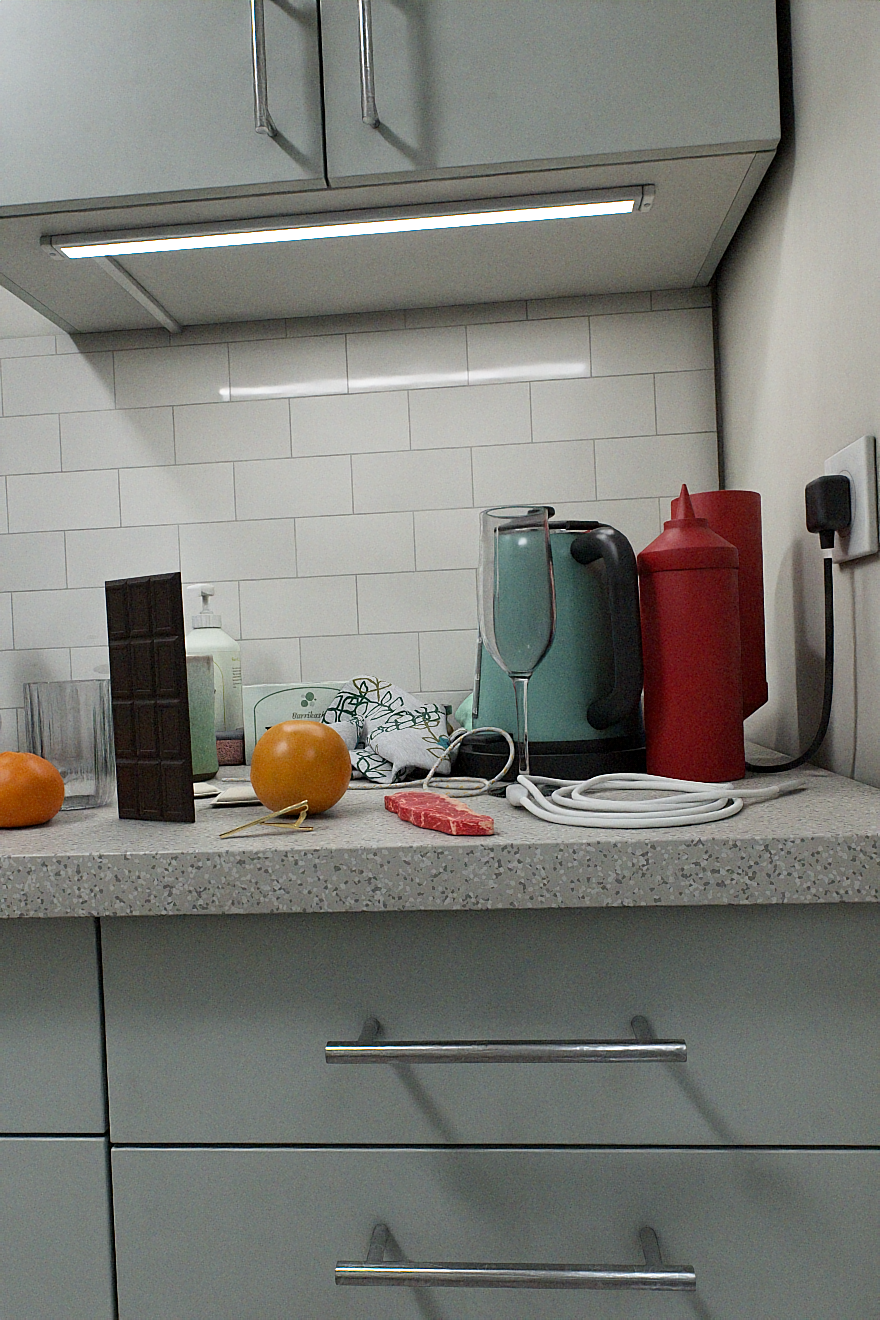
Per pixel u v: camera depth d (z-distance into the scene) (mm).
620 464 1107
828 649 690
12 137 841
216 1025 562
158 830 603
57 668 1170
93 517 1163
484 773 781
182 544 1154
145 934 565
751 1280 537
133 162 832
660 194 870
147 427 1156
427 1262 516
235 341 1145
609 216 909
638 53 793
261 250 952
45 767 646
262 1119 561
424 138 809
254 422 1144
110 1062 568
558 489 1113
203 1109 564
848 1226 532
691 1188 539
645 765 775
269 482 1144
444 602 1127
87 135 835
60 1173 572
